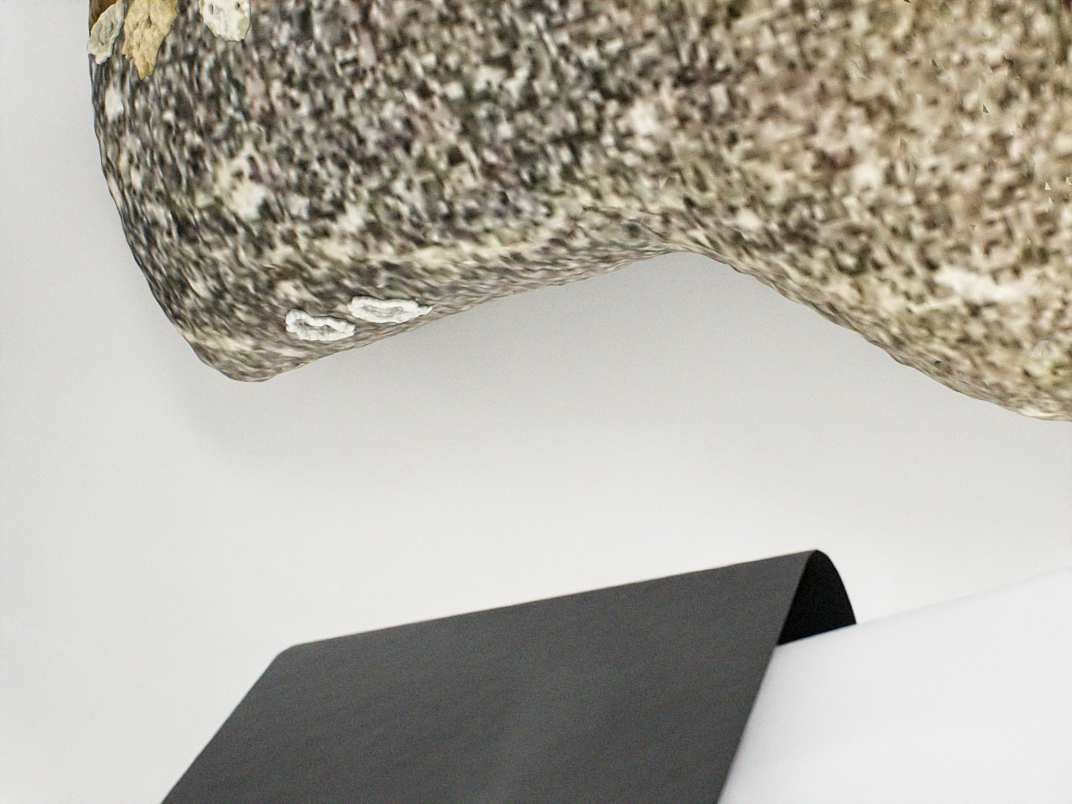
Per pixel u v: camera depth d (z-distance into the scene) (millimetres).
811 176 147
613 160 151
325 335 174
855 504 183
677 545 191
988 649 50
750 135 147
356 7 155
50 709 225
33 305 209
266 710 54
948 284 148
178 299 180
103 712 223
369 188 159
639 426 188
